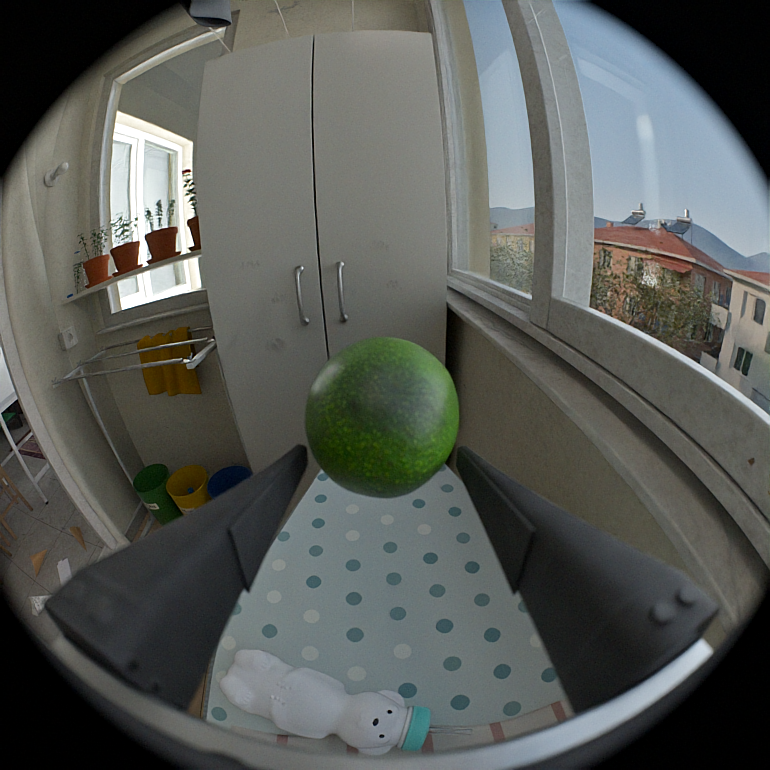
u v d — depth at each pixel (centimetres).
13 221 33.7
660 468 18.0
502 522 7.0
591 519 29.2
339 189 59.2
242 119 47.3
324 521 33.5
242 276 66.1
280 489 8.8
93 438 96.8
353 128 52.3
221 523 5.4
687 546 11.0
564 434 36.5
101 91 42.2
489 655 17.8
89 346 96.9
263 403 81.8
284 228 62.2
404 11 50.4
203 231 59.5
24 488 111.4
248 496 6.9
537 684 14.0
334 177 57.8
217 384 118.5
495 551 7.2
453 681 16.1
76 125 43.5
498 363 58.2
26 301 52.8
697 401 14.9
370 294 71.2
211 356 112.8
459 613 22.3
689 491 14.8
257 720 11.8
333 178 57.9
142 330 103.7
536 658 16.4
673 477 16.7
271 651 18.6
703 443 14.0
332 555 29.2
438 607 23.2
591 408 27.5
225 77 39.6
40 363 64.4
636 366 22.5
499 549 6.9
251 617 21.6
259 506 7.0
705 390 14.0
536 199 34.6
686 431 16.1
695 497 14.0
